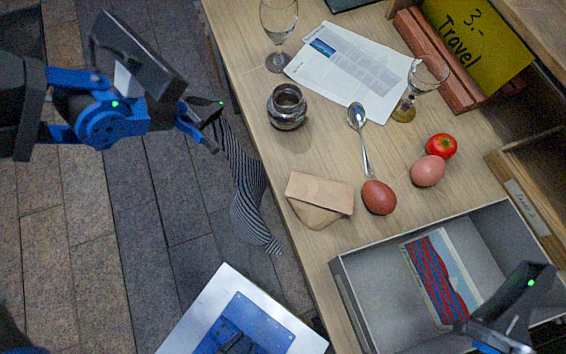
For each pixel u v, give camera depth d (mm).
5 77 245
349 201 585
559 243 548
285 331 796
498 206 526
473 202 618
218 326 799
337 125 691
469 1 652
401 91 716
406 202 623
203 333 809
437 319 531
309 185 594
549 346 668
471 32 664
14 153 276
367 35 782
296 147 674
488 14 623
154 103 347
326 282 572
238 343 691
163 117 361
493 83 648
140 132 341
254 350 692
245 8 828
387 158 658
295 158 665
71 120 289
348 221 612
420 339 532
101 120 291
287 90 648
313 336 799
